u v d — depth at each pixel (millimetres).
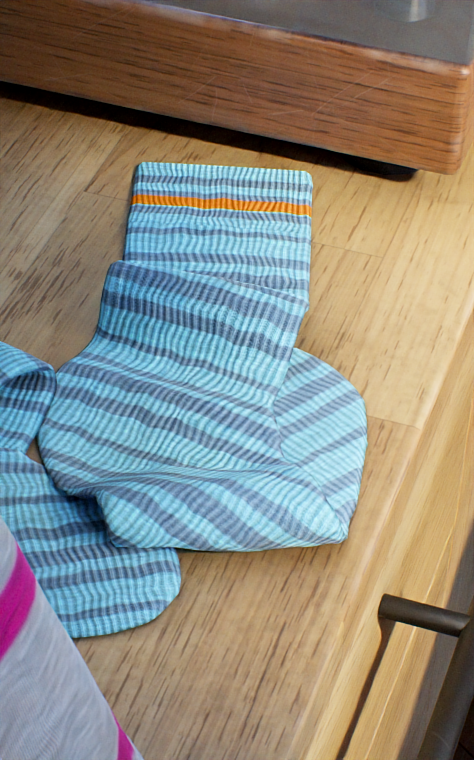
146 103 766
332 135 747
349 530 620
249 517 598
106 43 755
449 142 733
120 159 772
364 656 763
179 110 763
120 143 780
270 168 771
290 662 578
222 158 775
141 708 563
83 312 699
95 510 618
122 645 581
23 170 764
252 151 779
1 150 774
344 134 745
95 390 656
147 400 650
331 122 744
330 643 584
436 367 682
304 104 743
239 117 756
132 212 739
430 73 718
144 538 595
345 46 724
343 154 776
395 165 767
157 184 754
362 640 748
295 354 680
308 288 711
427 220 748
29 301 702
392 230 742
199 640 583
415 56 719
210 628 587
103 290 674
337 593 599
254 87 746
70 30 757
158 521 594
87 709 258
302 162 774
